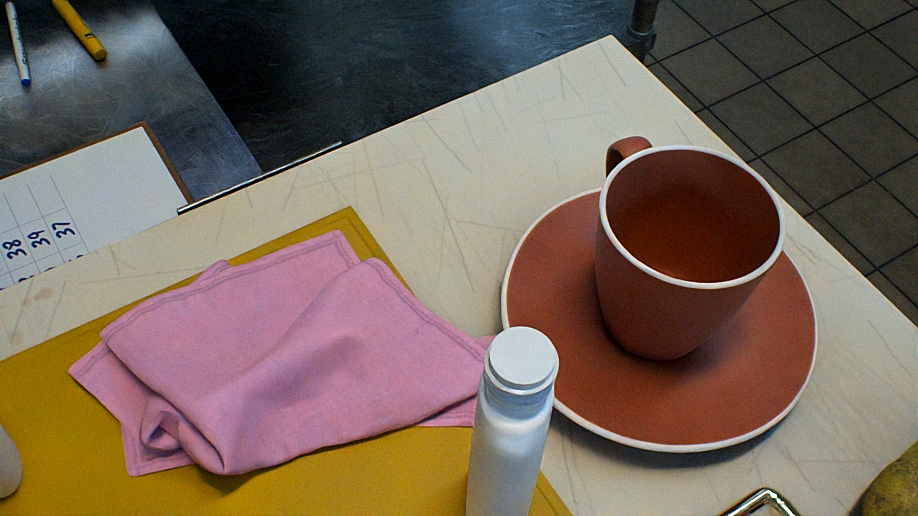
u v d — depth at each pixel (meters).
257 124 1.519
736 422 0.427
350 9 1.692
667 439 0.418
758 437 0.443
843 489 0.429
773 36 2.074
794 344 0.452
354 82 1.584
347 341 0.425
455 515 0.411
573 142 0.547
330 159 0.531
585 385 0.439
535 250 0.478
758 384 0.443
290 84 1.575
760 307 0.471
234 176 0.808
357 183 0.522
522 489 0.338
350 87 1.577
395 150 0.538
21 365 0.445
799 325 0.458
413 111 1.551
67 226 0.765
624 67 0.586
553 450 0.434
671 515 0.418
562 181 0.530
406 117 1.542
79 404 0.434
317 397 0.425
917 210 1.799
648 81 0.580
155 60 0.886
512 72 1.615
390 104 1.558
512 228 0.508
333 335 0.421
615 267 0.399
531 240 0.479
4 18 1.638
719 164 0.424
